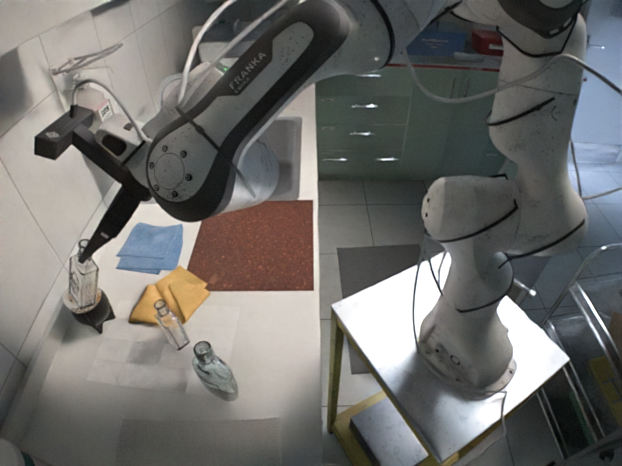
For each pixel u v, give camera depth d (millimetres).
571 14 310
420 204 2494
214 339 756
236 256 930
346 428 1303
